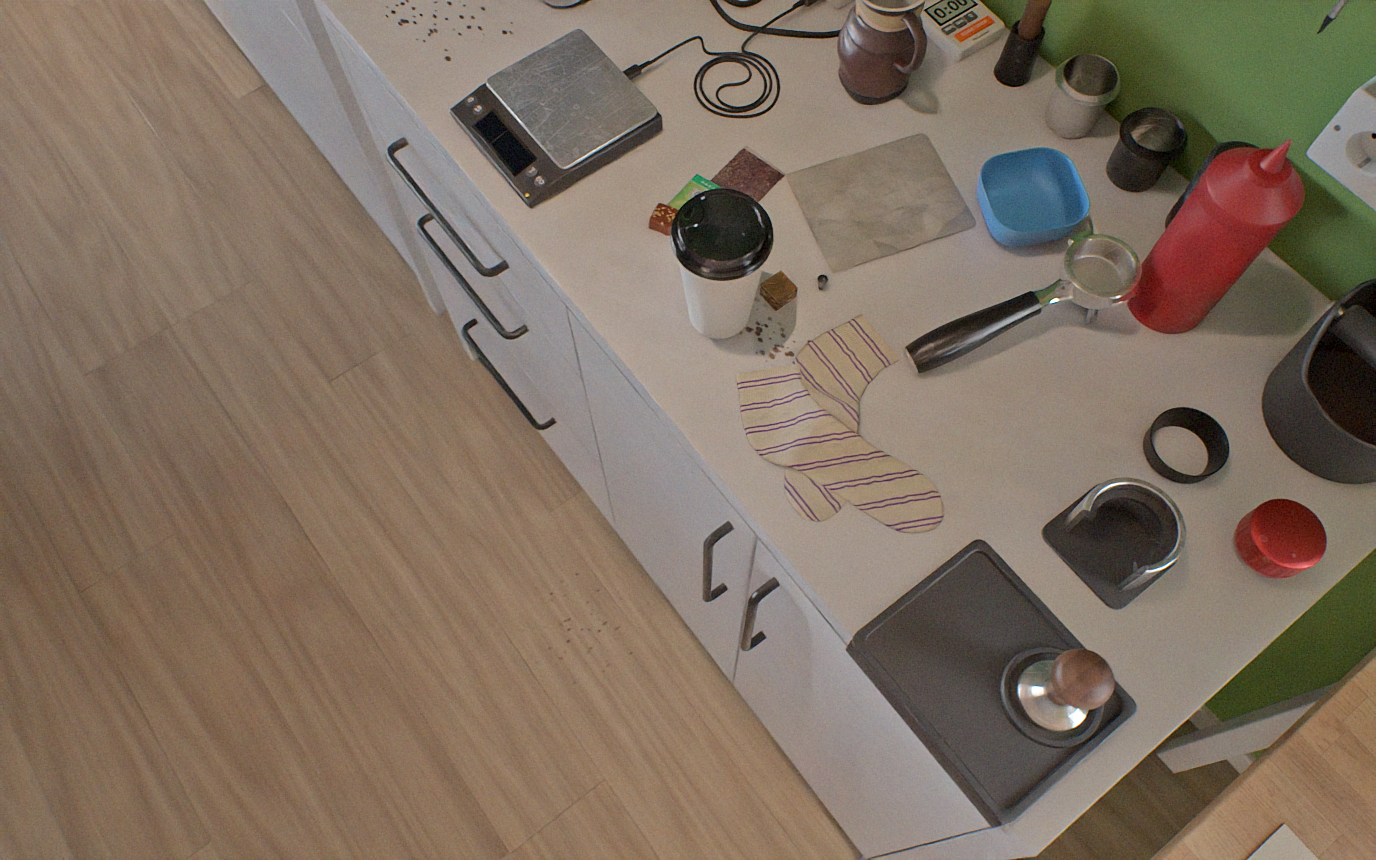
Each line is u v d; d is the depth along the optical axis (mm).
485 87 1132
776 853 1669
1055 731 865
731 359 1021
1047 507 955
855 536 944
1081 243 992
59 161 2247
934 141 1129
